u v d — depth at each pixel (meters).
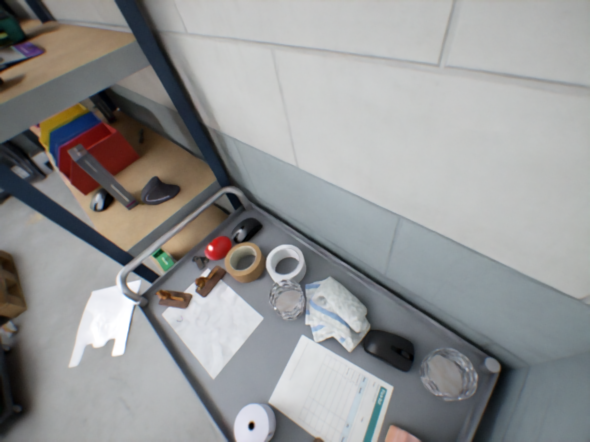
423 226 0.378
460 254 0.365
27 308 1.812
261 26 0.326
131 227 0.753
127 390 1.355
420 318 0.549
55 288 1.879
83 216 2.348
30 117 0.441
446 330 0.511
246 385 0.535
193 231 1.238
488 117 0.223
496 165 0.247
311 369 0.530
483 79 0.207
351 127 0.341
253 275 0.663
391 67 0.251
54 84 0.445
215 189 0.830
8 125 0.426
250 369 0.552
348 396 0.491
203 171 0.858
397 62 0.244
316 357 0.542
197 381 0.556
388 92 0.271
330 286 0.590
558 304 0.307
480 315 0.432
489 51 0.192
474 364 0.486
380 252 0.519
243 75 0.424
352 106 0.316
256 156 0.607
